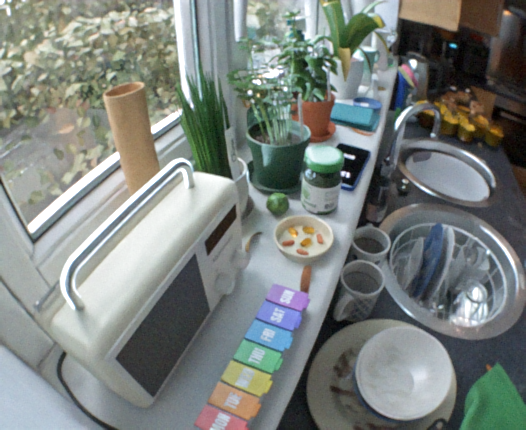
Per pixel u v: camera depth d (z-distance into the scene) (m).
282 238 0.445
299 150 0.475
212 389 0.290
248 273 0.405
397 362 0.474
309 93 0.597
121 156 0.323
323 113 0.618
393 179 0.953
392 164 0.864
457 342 0.533
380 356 0.476
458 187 1.159
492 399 0.422
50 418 0.111
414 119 1.269
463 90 1.813
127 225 0.275
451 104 1.417
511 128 2.366
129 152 0.316
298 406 0.470
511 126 2.384
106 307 0.208
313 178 0.449
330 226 0.468
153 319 0.235
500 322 0.550
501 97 2.016
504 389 0.432
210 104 0.383
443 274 0.651
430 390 0.412
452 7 1.121
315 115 0.617
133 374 0.221
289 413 0.461
